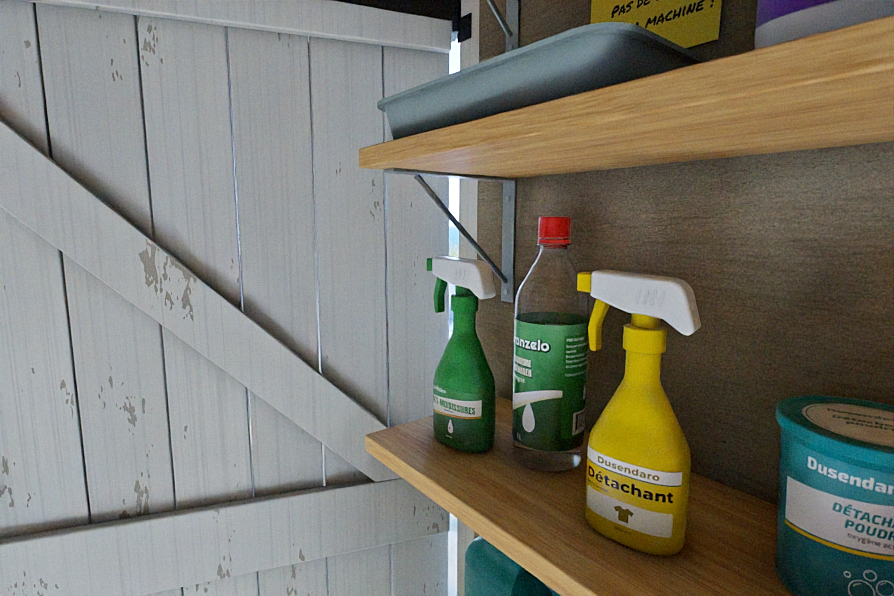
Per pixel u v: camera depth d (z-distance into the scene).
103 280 0.668
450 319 7.916
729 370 0.491
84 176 0.660
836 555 0.321
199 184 0.705
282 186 0.741
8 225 0.640
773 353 0.459
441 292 0.600
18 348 0.662
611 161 0.507
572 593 0.369
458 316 0.567
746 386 0.480
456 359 0.569
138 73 0.665
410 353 0.843
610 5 0.554
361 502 0.831
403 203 0.804
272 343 0.751
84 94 0.648
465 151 0.443
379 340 0.822
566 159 0.493
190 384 0.737
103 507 0.722
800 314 0.439
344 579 0.860
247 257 0.738
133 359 0.708
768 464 0.471
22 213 0.629
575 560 0.388
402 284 0.822
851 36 0.215
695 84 0.268
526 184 0.682
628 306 0.393
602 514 0.413
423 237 0.823
